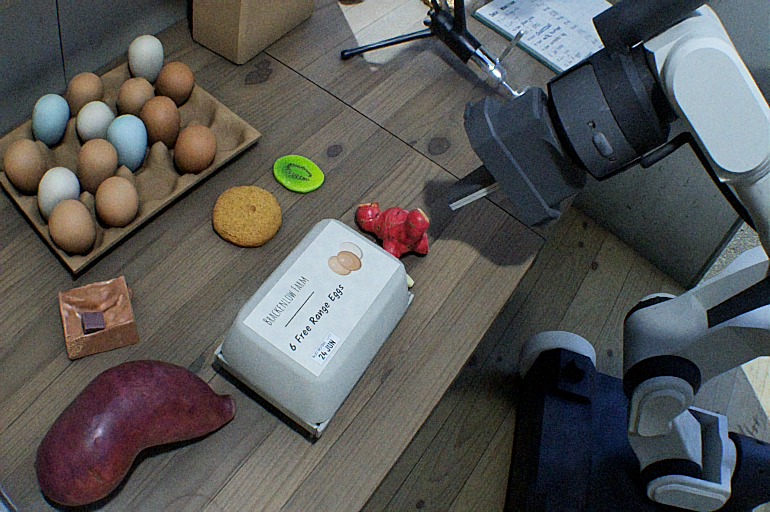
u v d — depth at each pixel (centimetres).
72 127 63.6
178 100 69.4
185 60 77.9
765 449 124.8
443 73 86.0
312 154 72.0
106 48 74.0
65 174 56.5
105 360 52.8
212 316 57.6
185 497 47.5
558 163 53.0
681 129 172.6
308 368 48.0
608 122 47.7
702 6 47.5
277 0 77.9
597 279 194.5
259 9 75.5
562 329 180.5
